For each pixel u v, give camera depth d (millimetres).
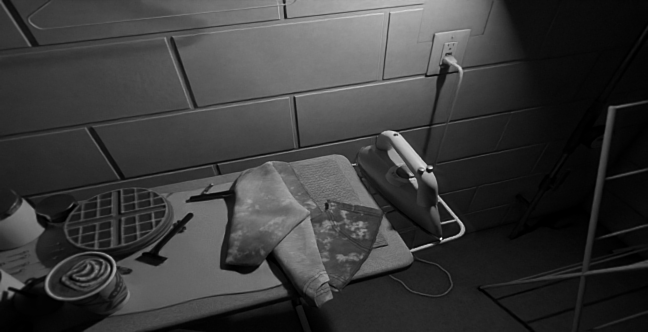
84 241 721
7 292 617
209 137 962
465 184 1463
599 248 1726
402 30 884
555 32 1016
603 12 1010
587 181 1728
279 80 894
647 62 1214
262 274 705
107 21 701
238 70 847
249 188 840
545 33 1012
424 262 1679
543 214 1866
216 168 1051
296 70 887
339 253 724
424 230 792
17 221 723
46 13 665
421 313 1504
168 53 776
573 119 1337
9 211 704
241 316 1501
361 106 1024
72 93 783
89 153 901
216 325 1475
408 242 1694
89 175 949
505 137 1307
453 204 1552
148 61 777
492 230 1808
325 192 859
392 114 1078
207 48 790
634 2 1013
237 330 1460
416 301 1542
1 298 607
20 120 796
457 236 788
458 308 1518
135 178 999
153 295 675
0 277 608
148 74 797
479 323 1472
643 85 1300
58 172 917
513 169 1477
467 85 1073
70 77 758
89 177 953
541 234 1788
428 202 760
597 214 946
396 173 827
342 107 1008
